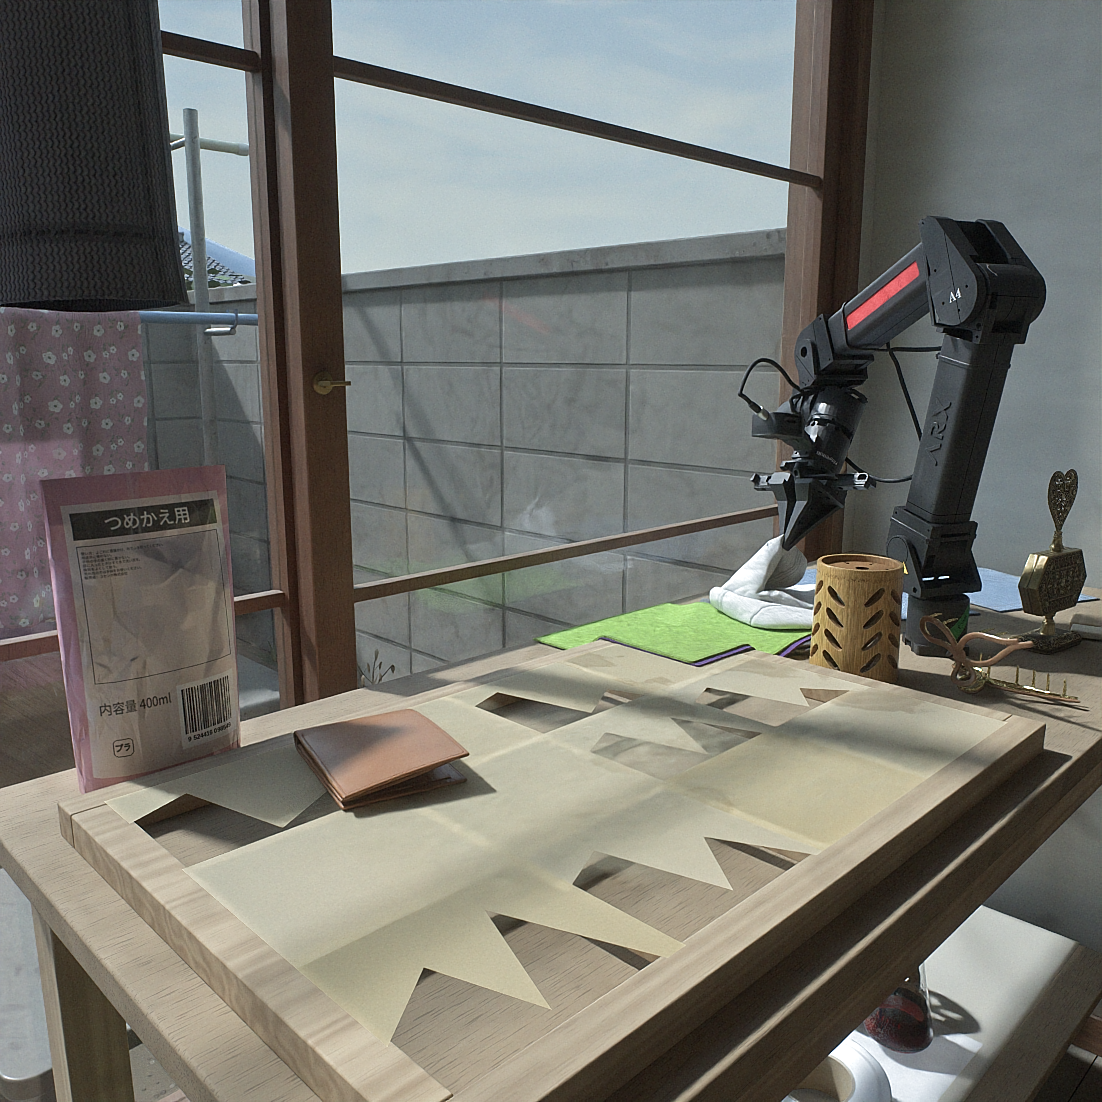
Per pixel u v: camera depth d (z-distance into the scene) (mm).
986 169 1367
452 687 828
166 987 469
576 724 745
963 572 1015
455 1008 456
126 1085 721
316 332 864
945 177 1410
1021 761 718
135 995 464
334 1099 389
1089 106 1263
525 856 547
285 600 932
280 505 913
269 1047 429
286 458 903
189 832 624
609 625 1091
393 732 672
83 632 642
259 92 838
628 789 633
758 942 471
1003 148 1347
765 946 476
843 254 1456
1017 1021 1181
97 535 644
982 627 1099
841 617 892
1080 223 1291
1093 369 1306
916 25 1407
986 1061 1113
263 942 467
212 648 700
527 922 526
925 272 934
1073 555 1014
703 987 440
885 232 1486
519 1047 430
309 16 815
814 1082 1059
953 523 979
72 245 149
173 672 678
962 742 710
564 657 911
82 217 149
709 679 849
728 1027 443
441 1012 453
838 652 899
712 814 599
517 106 997
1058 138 1295
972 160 1379
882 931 518
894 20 1429
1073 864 1416
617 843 563
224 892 510
